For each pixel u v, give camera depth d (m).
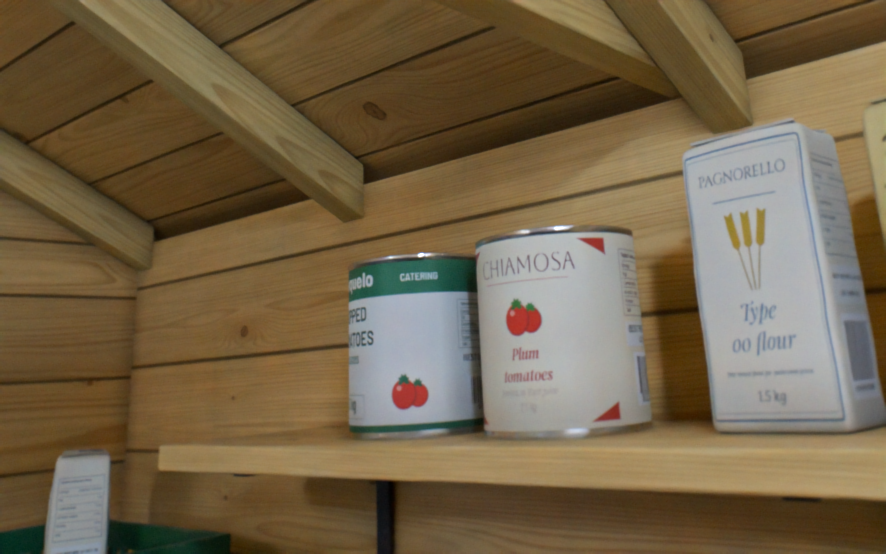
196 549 1.076
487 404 0.770
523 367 0.739
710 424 0.762
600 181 0.964
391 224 1.174
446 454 0.709
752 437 0.617
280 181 1.344
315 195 1.194
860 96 0.793
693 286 0.865
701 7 0.825
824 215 0.647
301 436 0.973
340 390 1.175
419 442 0.772
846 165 0.789
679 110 0.915
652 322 0.887
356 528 1.104
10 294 1.421
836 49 0.850
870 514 0.719
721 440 0.609
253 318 1.338
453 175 1.116
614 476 0.605
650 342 0.884
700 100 0.845
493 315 0.774
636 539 0.851
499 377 0.755
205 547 1.086
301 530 1.170
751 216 0.668
